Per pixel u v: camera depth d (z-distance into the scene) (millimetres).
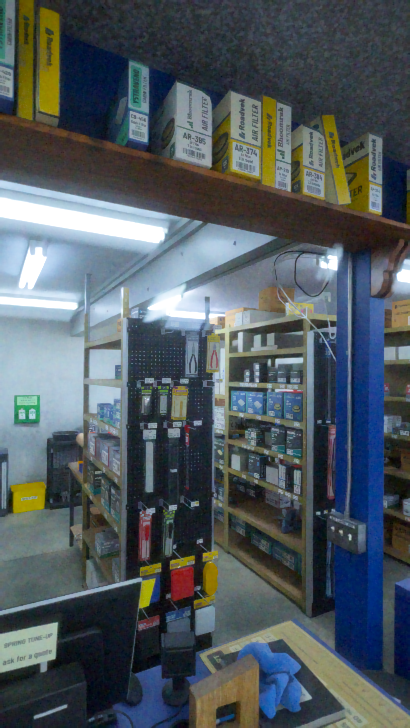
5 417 5672
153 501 2488
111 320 4265
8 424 5689
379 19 1027
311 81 1245
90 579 3300
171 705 1047
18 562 3989
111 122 1061
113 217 2236
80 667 781
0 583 3588
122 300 2505
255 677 946
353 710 1035
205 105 1029
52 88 832
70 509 4357
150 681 1131
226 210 1265
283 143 1188
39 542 4465
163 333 2502
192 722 908
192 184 1094
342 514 1724
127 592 868
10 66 791
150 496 2501
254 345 3859
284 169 1190
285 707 1011
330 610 3197
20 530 4802
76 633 827
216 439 4501
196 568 2649
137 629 2461
